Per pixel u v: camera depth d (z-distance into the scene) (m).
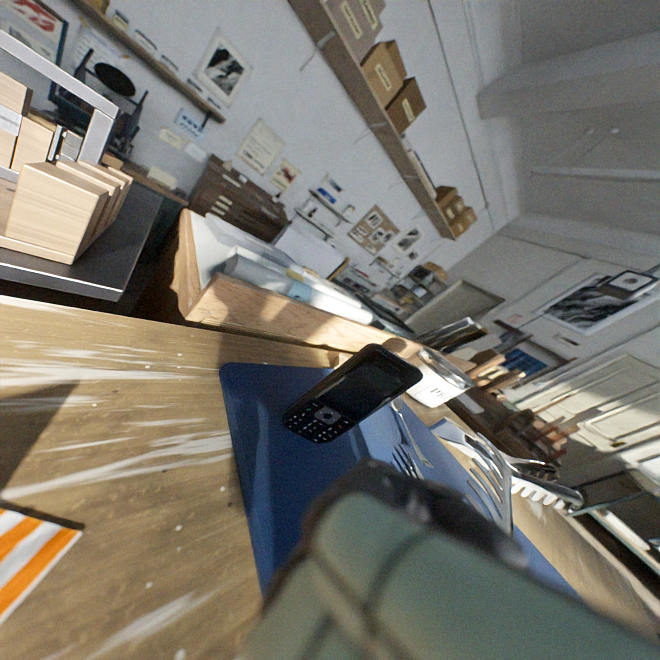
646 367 2.703
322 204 2.666
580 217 3.387
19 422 0.109
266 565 0.112
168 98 1.634
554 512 0.352
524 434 0.997
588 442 2.798
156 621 0.084
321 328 0.394
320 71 1.818
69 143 0.263
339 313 0.540
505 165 3.191
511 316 3.752
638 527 2.385
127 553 0.094
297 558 0.052
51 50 1.333
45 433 0.110
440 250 4.174
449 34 1.939
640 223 2.897
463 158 2.900
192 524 0.112
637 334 2.832
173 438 0.140
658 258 2.934
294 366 0.286
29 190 0.173
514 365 3.446
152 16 1.371
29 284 0.198
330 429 0.184
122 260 0.279
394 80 1.819
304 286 0.443
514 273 3.942
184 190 2.076
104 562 0.089
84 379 0.141
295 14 1.562
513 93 2.149
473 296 4.394
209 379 0.196
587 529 2.270
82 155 0.273
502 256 4.162
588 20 1.668
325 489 0.165
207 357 0.218
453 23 1.896
